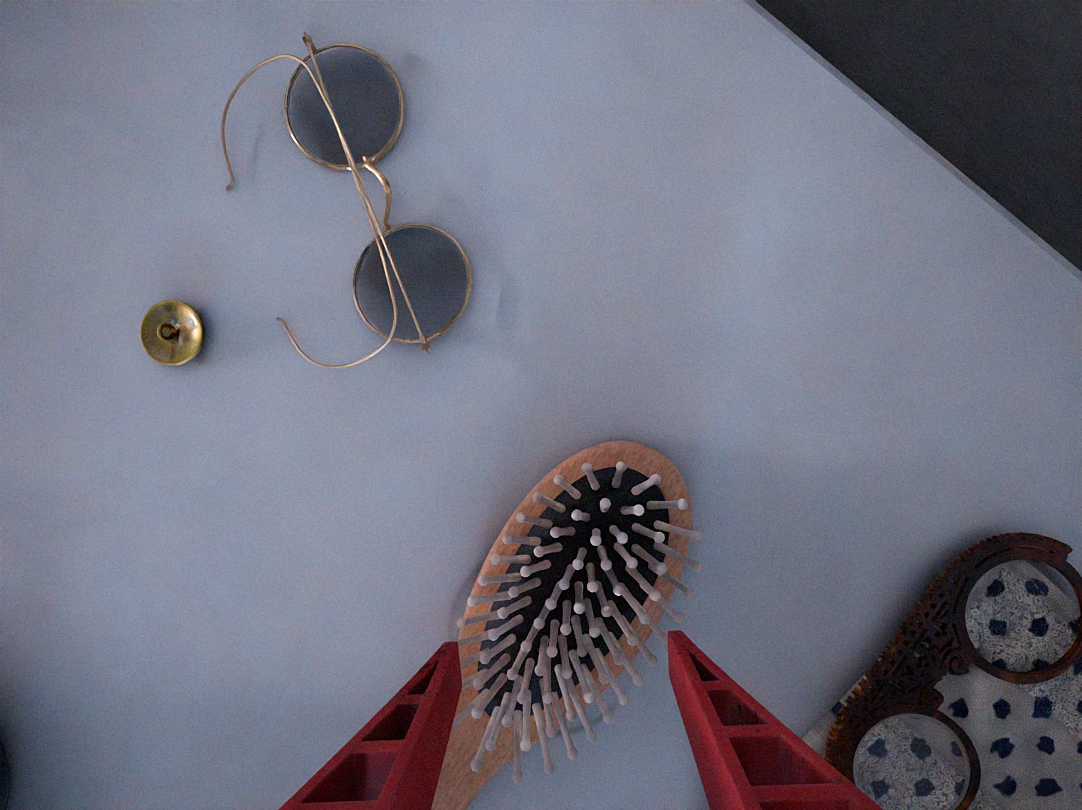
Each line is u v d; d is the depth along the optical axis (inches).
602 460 7.26
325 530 7.95
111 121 8.17
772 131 7.53
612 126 7.67
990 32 10.52
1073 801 7.11
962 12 10.59
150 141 8.13
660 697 7.63
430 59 7.85
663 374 7.63
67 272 8.21
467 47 7.81
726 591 7.57
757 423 7.54
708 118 7.59
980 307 7.35
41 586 8.24
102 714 8.17
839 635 7.47
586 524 7.06
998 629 7.17
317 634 7.95
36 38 8.25
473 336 7.80
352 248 7.92
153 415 8.12
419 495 7.85
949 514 7.37
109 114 8.17
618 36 7.67
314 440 7.96
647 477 7.23
